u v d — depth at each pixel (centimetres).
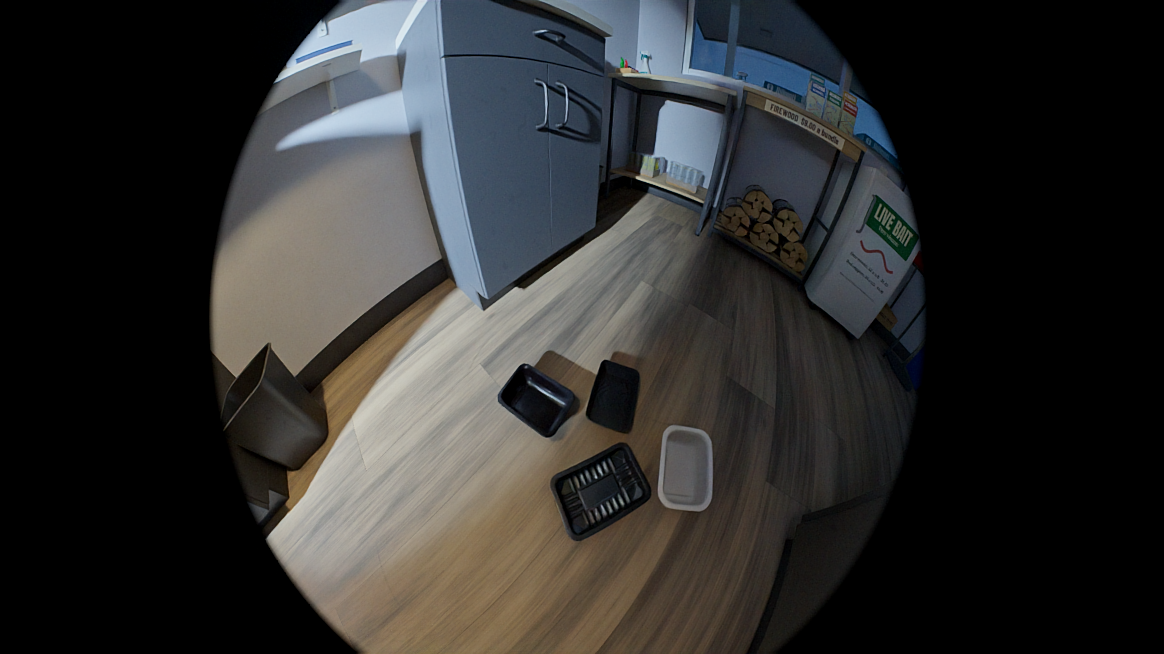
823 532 15.7
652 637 20.6
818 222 81.4
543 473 46.2
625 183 192.0
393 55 32.8
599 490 43.3
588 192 89.2
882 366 52.1
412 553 29.6
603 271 97.3
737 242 116.6
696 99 107.3
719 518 35.8
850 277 58.9
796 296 92.9
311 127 25.1
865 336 69.8
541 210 72.7
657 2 76.5
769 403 53.7
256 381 24.0
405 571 26.3
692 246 118.2
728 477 41.9
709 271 101.6
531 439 51.6
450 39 24.5
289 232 31.7
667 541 34.6
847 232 53.7
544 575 31.2
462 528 36.1
